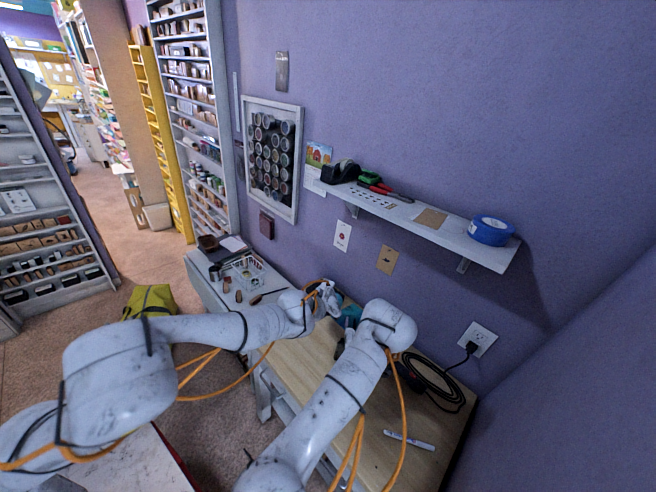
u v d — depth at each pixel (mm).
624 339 343
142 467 601
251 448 1304
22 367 1510
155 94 1932
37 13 4451
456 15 513
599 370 351
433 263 746
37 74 4785
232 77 1185
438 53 559
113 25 1987
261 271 1401
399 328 416
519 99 487
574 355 439
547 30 430
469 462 565
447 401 757
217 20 1082
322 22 743
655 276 365
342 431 662
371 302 455
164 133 2100
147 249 2618
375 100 705
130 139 2421
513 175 535
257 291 1267
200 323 327
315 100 864
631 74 383
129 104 2291
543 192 508
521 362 654
